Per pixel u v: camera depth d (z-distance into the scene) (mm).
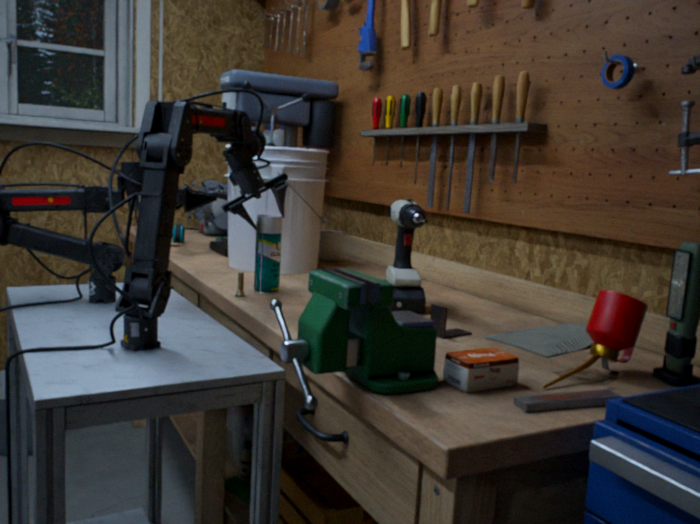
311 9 2521
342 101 2302
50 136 2694
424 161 1856
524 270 1543
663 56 1176
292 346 883
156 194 1183
